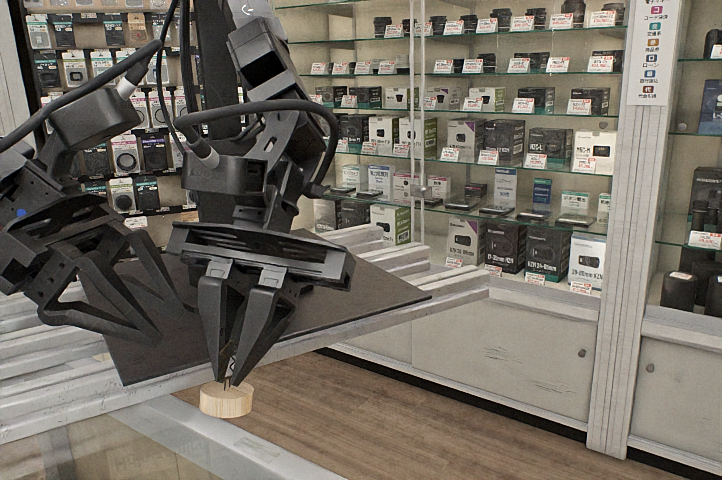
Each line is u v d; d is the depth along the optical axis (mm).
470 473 1847
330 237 1031
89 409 599
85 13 2115
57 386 586
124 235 468
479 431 2048
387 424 2104
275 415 2179
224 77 738
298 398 2282
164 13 2194
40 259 370
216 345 445
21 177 408
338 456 1946
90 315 393
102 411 606
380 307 727
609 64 1664
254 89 503
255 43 503
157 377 635
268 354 691
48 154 417
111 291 387
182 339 662
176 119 338
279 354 699
